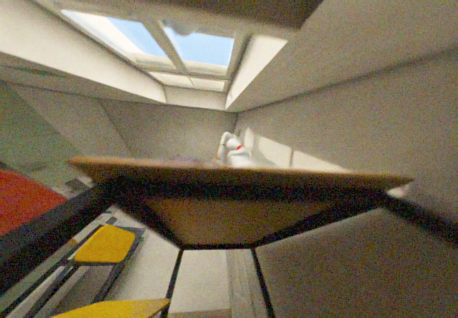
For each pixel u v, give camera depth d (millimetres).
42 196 303
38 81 918
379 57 241
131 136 2479
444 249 193
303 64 296
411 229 226
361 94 325
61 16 501
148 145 2675
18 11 421
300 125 549
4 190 243
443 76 208
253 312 815
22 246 82
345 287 321
